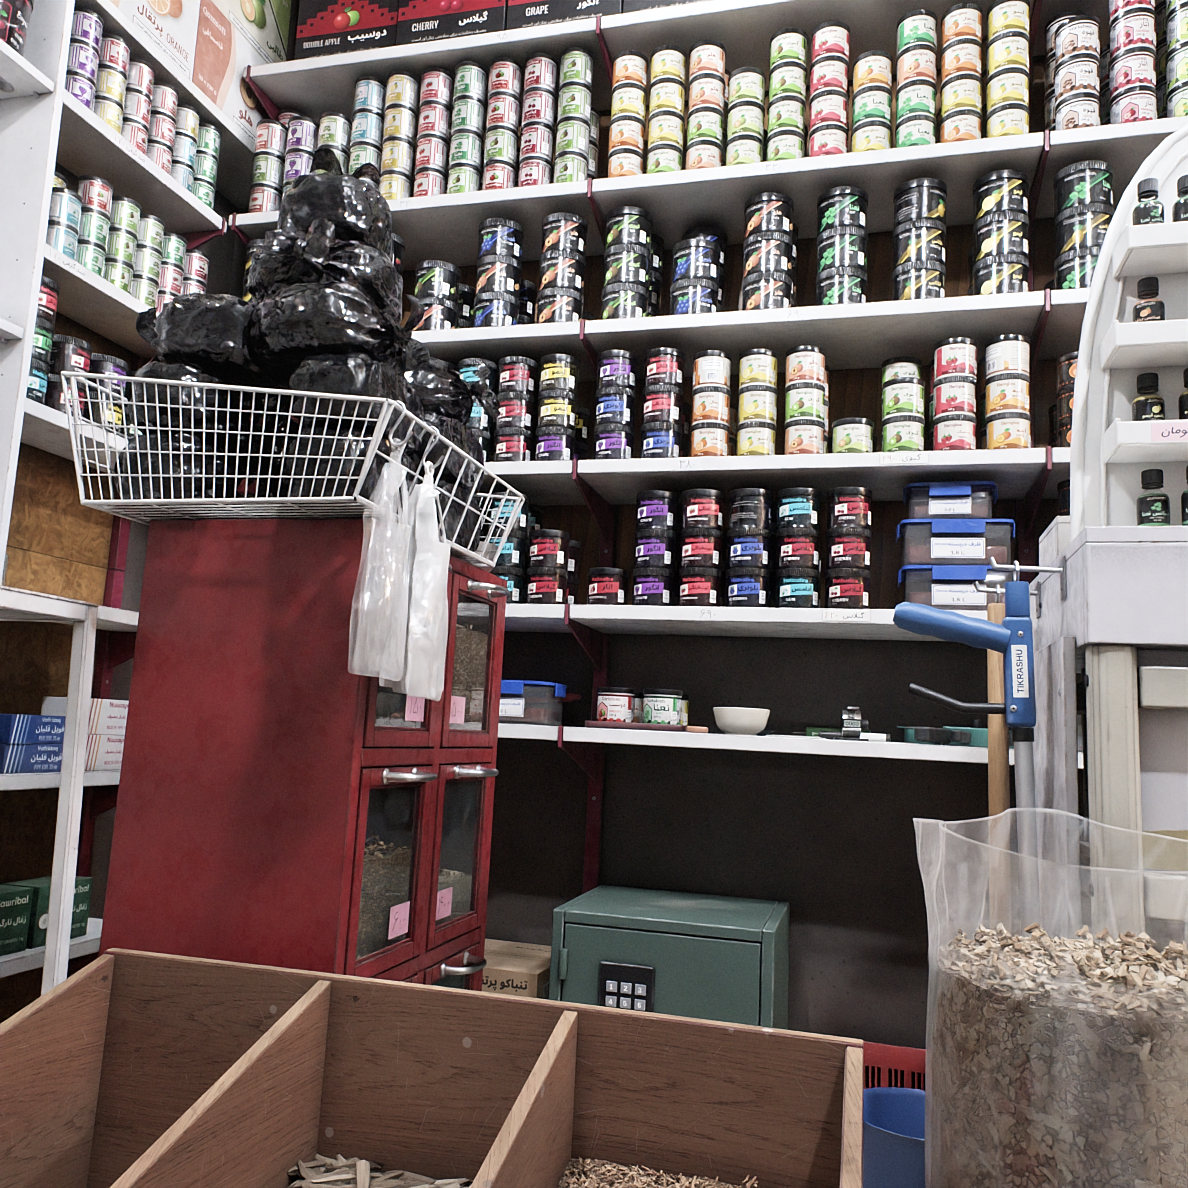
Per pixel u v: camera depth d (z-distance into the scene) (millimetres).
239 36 2418
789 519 1932
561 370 2105
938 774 2058
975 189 1964
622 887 2148
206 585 1355
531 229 2295
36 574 2073
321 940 1237
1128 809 958
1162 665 996
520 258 2217
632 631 2187
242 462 1429
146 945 1298
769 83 2103
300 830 1266
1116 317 1181
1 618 1386
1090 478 1166
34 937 1876
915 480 1968
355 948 1271
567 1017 1029
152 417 1341
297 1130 1051
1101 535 996
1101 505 1156
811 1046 976
